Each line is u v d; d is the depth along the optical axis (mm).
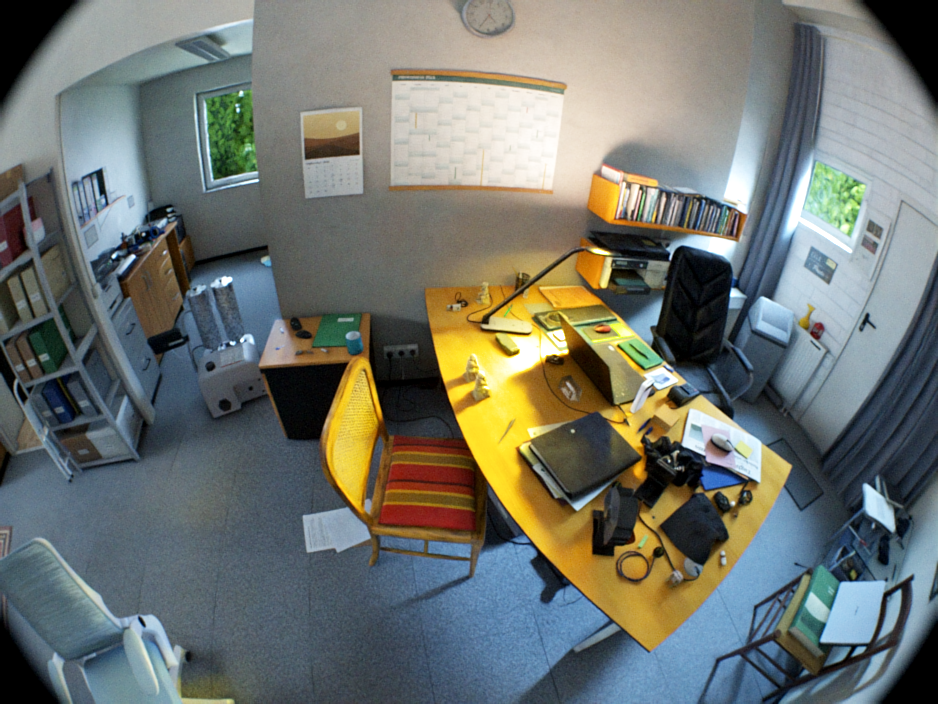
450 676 1199
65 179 983
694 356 2186
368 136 1576
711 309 2042
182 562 1380
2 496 1067
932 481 942
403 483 1419
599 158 1837
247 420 2202
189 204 3589
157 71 2096
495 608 1464
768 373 2428
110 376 1695
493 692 1147
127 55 791
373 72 1376
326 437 1068
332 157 1594
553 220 2043
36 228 866
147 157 2943
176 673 859
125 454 1712
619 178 1691
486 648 1310
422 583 1541
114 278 1789
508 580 1578
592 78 1534
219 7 901
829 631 719
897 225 1255
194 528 1550
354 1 1115
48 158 812
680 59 1459
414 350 2396
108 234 2289
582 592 884
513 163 1794
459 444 1611
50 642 364
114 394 1629
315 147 1542
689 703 1000
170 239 3032
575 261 2239
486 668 1235
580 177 1897
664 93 1602
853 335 1858
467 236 2019
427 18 1243
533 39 1375
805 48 1334
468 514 1347
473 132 1658
